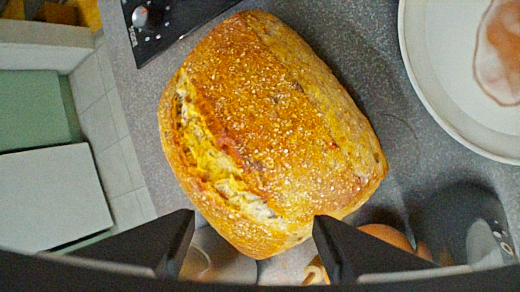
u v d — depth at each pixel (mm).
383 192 281
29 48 1471
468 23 223
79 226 1670
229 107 228
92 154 1958
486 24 216
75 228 1644
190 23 351
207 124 230
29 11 2305
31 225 1423
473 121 231
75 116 1997
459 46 230
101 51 1813
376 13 264
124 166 1808
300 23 299
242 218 241
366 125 240
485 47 219
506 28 207
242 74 231
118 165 1834
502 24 208
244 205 239
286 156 220
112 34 425
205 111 234
